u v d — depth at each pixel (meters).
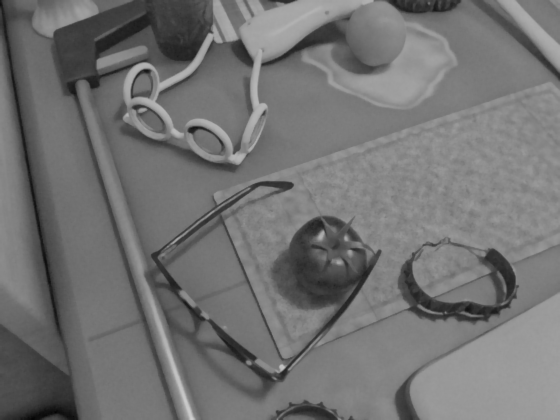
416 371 0.377
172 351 0.379
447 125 0.517
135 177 0.483
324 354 0.393
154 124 0.519
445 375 0.363
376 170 0.485
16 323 0.392
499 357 0.370
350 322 0.403
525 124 0.520
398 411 0.370
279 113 0.529
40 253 0.462
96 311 0.410
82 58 0.542
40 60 0.572
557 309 0.391
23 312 0.383
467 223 0.454
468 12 0.627
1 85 0.528
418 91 0.548
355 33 0.532
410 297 0.415
